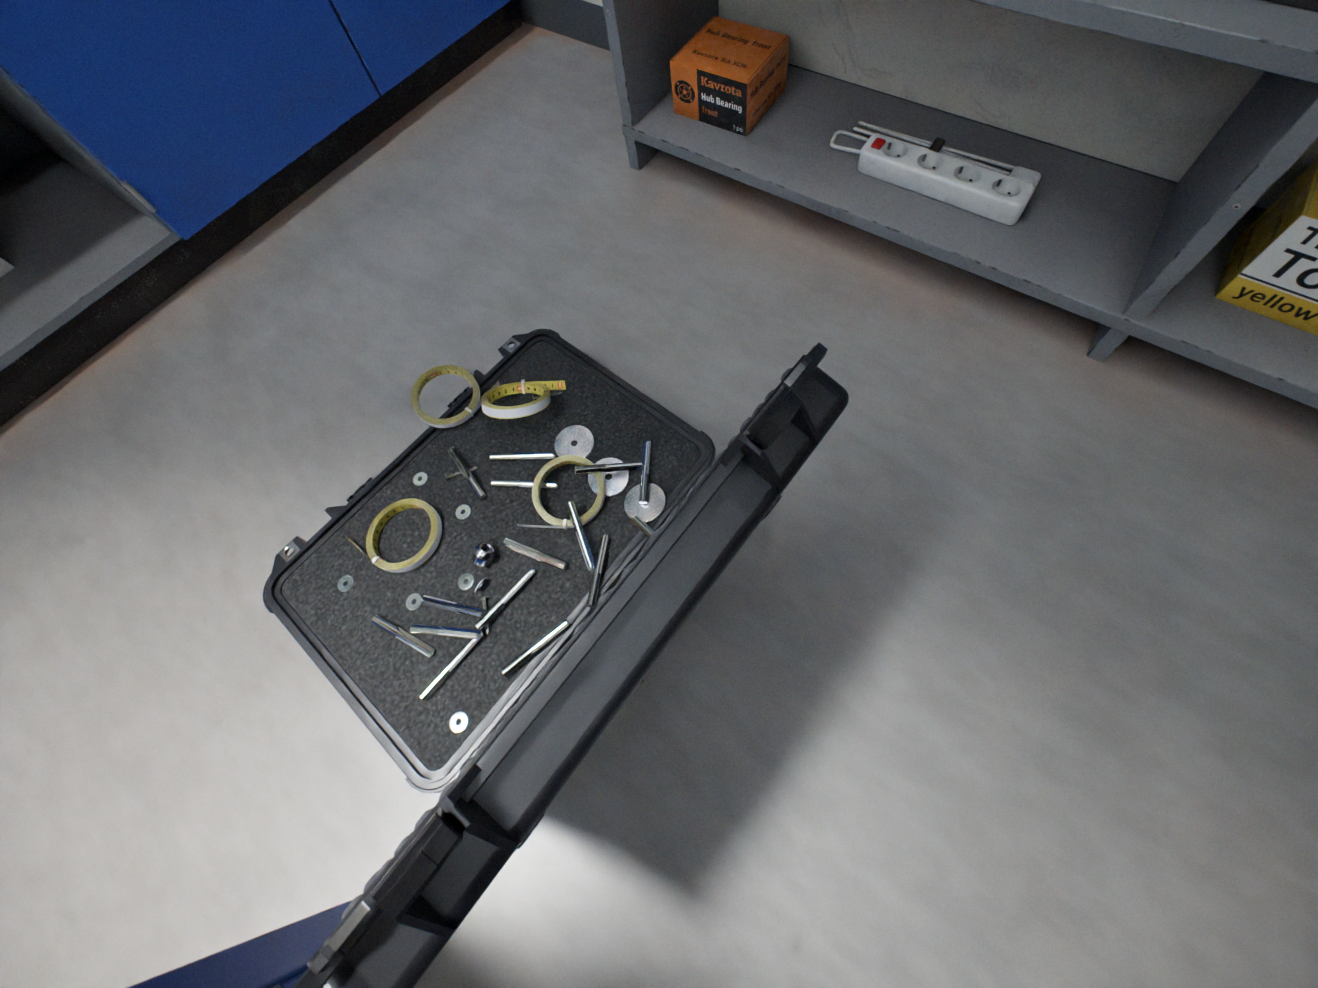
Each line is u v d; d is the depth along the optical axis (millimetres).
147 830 701
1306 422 834
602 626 351
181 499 915
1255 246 787
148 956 643
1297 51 535
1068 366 907
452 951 625
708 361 963
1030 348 928
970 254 902
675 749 699
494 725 614
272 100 1077
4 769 746
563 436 777
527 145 1271
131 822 706
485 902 643
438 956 623
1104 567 761
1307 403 765
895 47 1037
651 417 783
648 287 1050
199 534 884
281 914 651
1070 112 955
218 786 718
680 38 1114
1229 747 658
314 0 1060
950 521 805
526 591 684
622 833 663
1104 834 629
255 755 731
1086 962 582
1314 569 740
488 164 1251
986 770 665
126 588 851
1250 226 846
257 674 778
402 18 1202
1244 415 846
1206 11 569
